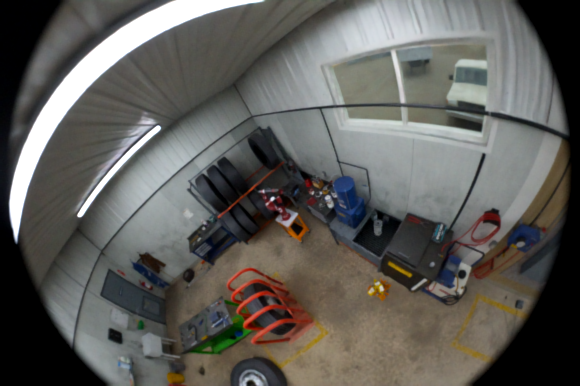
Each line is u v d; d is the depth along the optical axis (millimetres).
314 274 2602
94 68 168
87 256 1443
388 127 1398
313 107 1957
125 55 301
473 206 868
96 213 1986
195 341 1294
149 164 2806
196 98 2325
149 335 1347
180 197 3400
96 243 1942
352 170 2278
